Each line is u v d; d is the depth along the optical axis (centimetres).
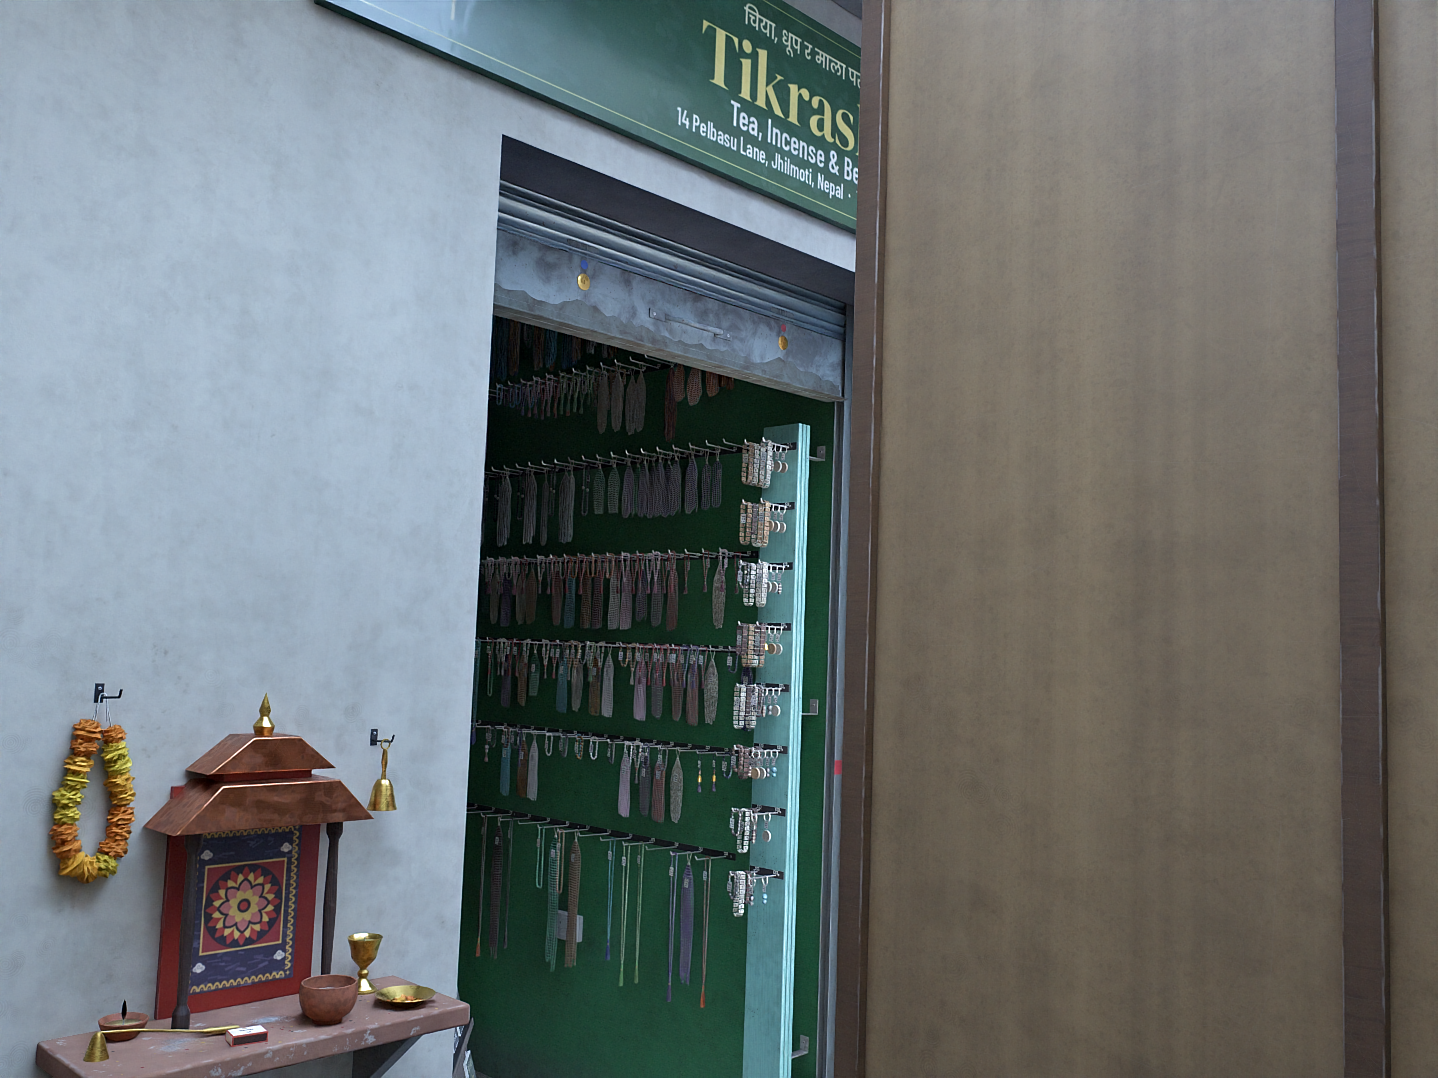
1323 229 137.3
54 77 189.9
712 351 327.8
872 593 173.7
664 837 409.7
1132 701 147.6
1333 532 133.8
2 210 184.0
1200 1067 138.4
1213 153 146.7
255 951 206.5
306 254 219.0
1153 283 150.4
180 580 201.0
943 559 167.6
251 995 205.8
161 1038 186.4
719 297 331.1
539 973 446.9
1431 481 127.7
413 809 230.5
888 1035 166.9
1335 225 136.5
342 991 195.1
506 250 280.4
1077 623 153.3
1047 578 156.7
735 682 394.1
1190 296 147.1
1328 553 134.0
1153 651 146.4
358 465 224.9
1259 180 142.7
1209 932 139.0
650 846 413.8
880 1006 168.1
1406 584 128.5
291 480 215.4
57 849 184.3
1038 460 159.0
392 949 226.3
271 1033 190.6
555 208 292.0
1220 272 144.9
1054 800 153.3
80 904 188.4
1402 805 126.9
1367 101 133.3
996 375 164.4
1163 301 149.4
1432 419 128.2
